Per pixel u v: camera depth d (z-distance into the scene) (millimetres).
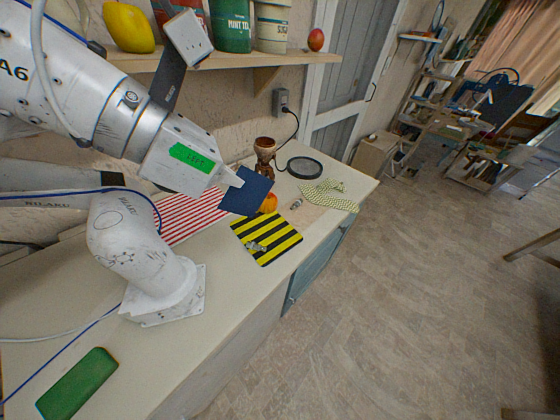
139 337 381
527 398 1052
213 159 186
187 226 587
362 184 843
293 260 539
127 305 355
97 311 406
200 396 623
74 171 273
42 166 254
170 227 578
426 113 3318
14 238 482
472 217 2133
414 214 2076
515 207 2351
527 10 3619
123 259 249
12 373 329
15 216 461
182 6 355
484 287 1519
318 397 976
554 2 3384
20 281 434
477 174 2442
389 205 2146
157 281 322
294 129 1096
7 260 464
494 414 994
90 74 135
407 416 958
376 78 1481
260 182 287
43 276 446
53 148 446
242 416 905
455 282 1526
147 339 380
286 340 1139
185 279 394
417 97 2456
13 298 409
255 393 965
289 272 513
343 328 1214
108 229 235
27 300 409
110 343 370
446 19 1962
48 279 442
